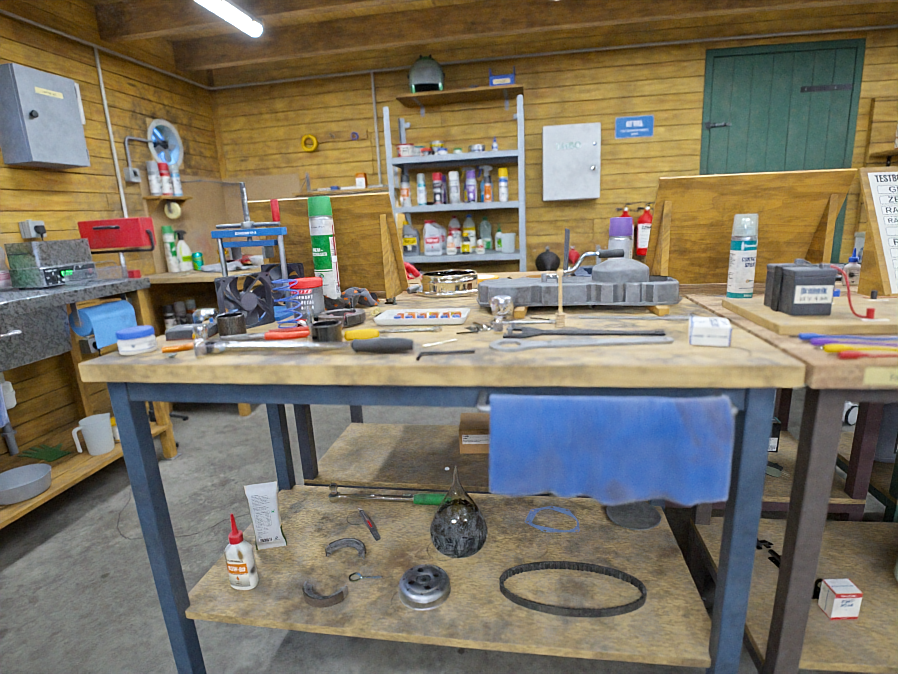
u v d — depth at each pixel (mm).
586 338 863
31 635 1347
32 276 1968
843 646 905
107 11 2531
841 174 1126
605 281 1080
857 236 3031
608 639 921
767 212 1211
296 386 840
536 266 3410
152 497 953
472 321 1048
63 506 2006
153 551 981
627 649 897
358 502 1421
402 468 1669
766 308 952
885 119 2851
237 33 3034
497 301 1031
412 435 1921
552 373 727
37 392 2245
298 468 2249
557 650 910
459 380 753
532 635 940
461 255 3100
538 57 3111
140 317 2220
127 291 2106
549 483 726
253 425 2760
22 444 2172
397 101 3311
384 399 820
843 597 953
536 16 2757
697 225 1257
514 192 3339
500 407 708
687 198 1212
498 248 3319
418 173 3408
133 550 1709
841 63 2859
